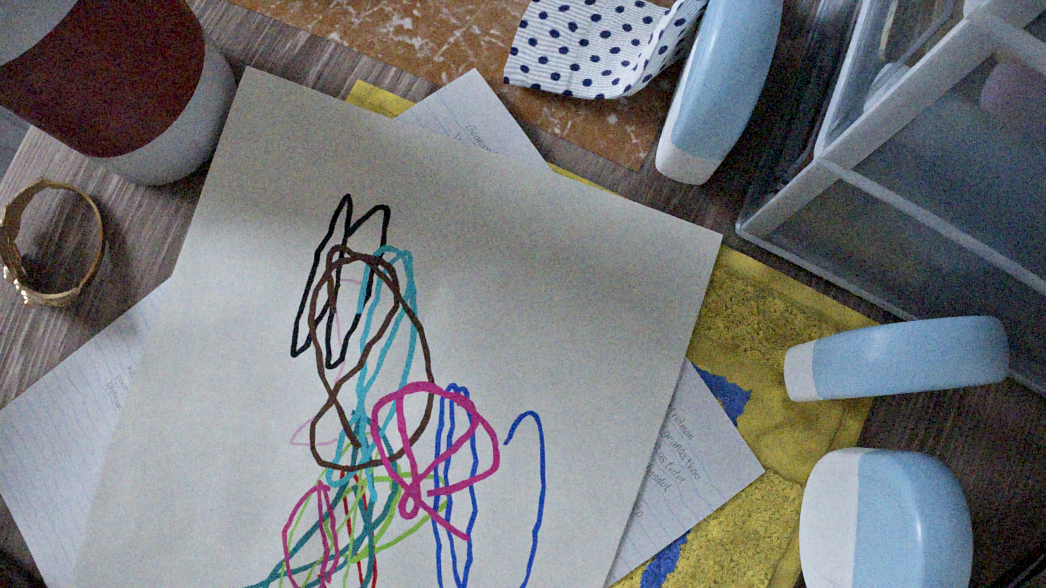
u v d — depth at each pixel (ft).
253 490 0.943
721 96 0.743
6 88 0.635
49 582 0.925
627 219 1.004
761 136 1.041
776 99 1.050
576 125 1.040
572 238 0.998
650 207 1.023
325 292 0.984
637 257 0.996
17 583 0.887
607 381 0.969
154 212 1.023
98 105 0.745
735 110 0.751
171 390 0.966
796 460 0.955
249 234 1.001
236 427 0.957
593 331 0.979
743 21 0.717
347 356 0.971
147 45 0.746
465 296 0.984
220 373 0.969
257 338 0.976
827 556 0.835
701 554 0.936
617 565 0.932
